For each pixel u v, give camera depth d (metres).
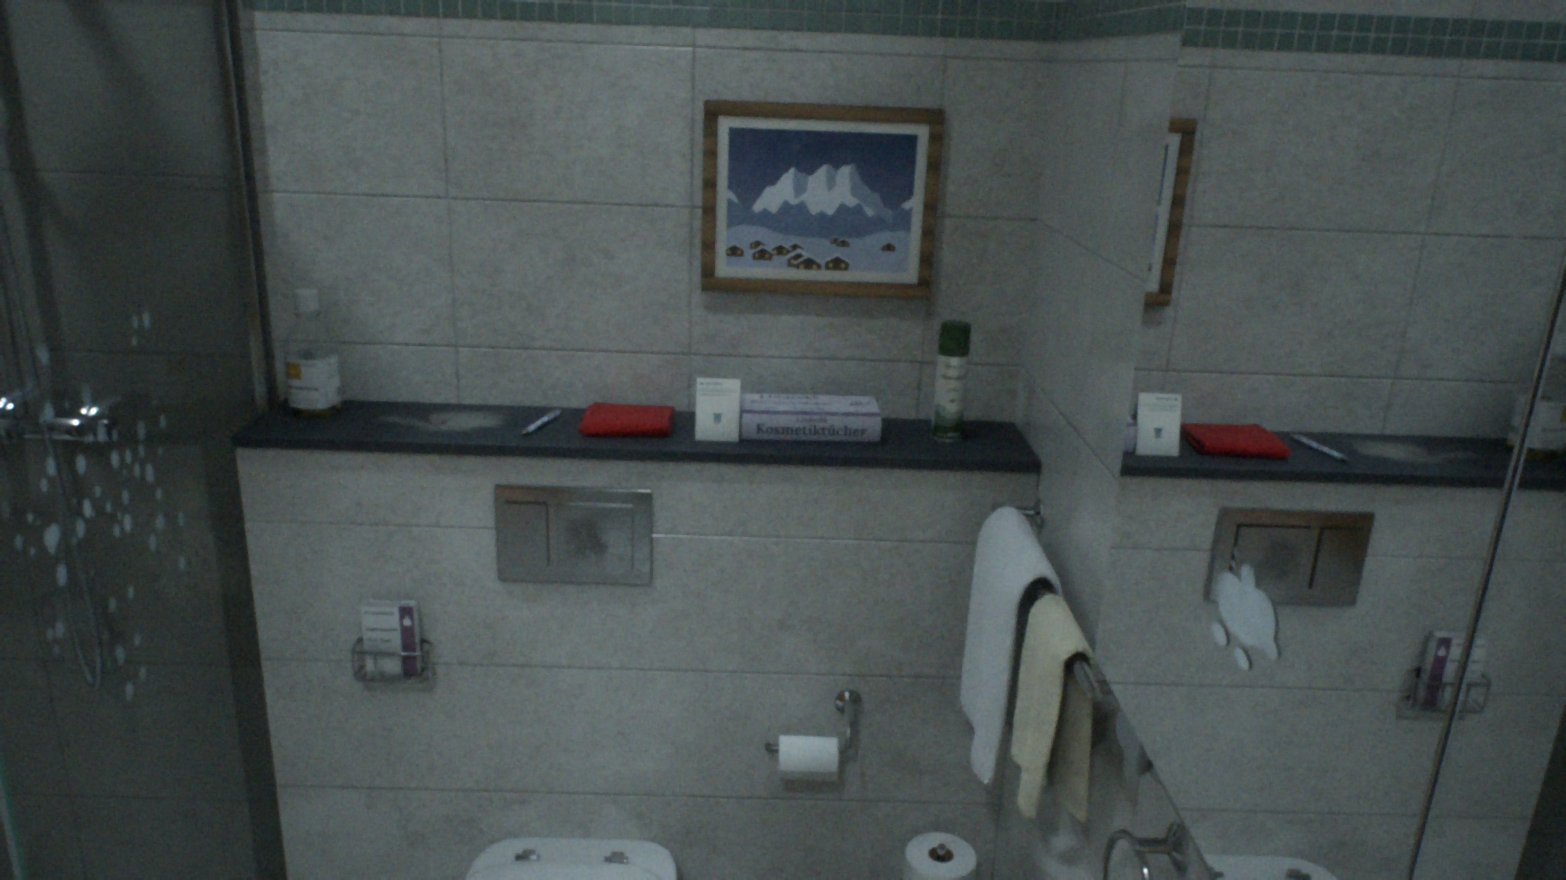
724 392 1.831
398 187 1.861
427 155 1.845
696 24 1.784
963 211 1.881
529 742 1.965
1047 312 1.795
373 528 1.836
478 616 1.888
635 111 1.826
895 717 1.955
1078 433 1.600
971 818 2.022
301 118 1.825
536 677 1.925
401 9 1.774
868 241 1.877
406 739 1.961
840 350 1.954
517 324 1.935
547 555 1.833
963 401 1.862
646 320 1.935
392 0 1.769
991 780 1.612
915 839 1.991
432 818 2.013
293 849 2.031
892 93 1.821
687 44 1.795
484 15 1.777
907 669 1.926
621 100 1.821
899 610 1.891
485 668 1.919
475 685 1.929
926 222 1.864
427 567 1.859
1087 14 1.619
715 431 1.833
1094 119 1.572
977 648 1.750
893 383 1.974
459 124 1.830
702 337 1.945
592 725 1.955
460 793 1.997
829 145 1.828
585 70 1.806
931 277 1.915
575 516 1.812
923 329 1.944
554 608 1.884
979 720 1.645
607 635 1.901
